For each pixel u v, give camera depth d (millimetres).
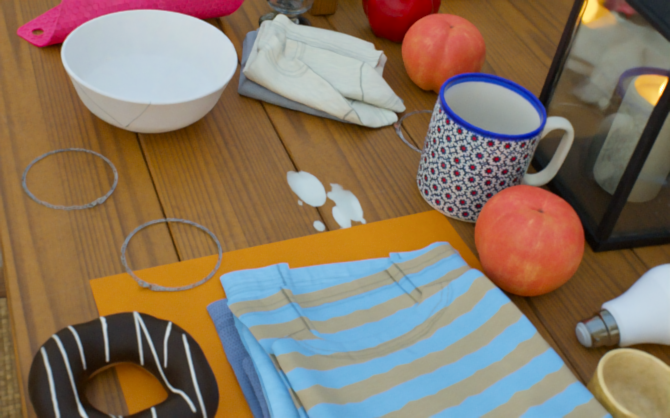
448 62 856
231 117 818
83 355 548
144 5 886
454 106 770
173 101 714
